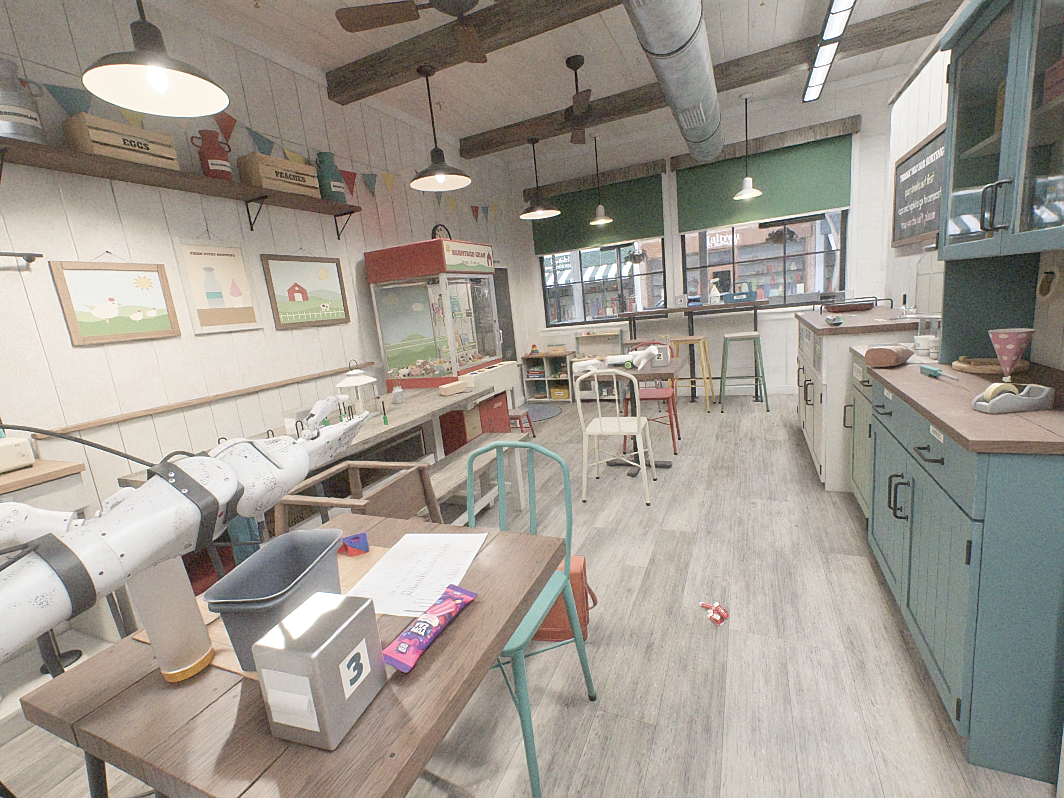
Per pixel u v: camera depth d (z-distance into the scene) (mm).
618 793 1245
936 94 2698
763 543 2341
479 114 4384
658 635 1793
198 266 2590
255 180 2751
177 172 2311
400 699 658
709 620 1845
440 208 4645
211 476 613
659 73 2755
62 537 506
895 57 4170
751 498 2836
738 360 5395
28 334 1992
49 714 707
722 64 3888
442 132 4671
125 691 734
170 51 2500
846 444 2735
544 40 3272
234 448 674
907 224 3148
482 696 1599
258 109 2936
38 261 2024
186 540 590
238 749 609
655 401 5579
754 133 4878
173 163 2310
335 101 3462
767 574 2093
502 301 5749
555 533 2662
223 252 2714
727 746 1340
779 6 3183
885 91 4408
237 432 2727
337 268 3448
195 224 2590
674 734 1391
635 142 5343
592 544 2501
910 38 3476
